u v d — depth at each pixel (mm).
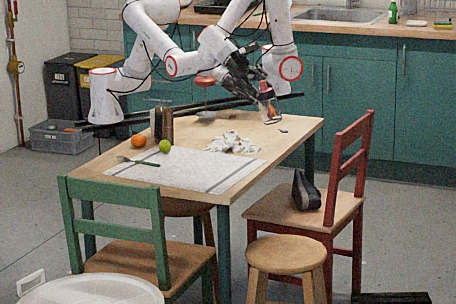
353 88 5034
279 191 3816
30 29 6000
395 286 3935
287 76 3948
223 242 3068
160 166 3268
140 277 3071
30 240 4506
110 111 3733
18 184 5285
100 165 3316
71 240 3044
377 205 4835
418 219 4639
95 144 5983
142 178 3159
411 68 4864
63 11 6328
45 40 6168
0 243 4480
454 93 4807
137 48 3651
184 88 5484
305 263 3150
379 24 4937
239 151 3426
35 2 6019
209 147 3484
